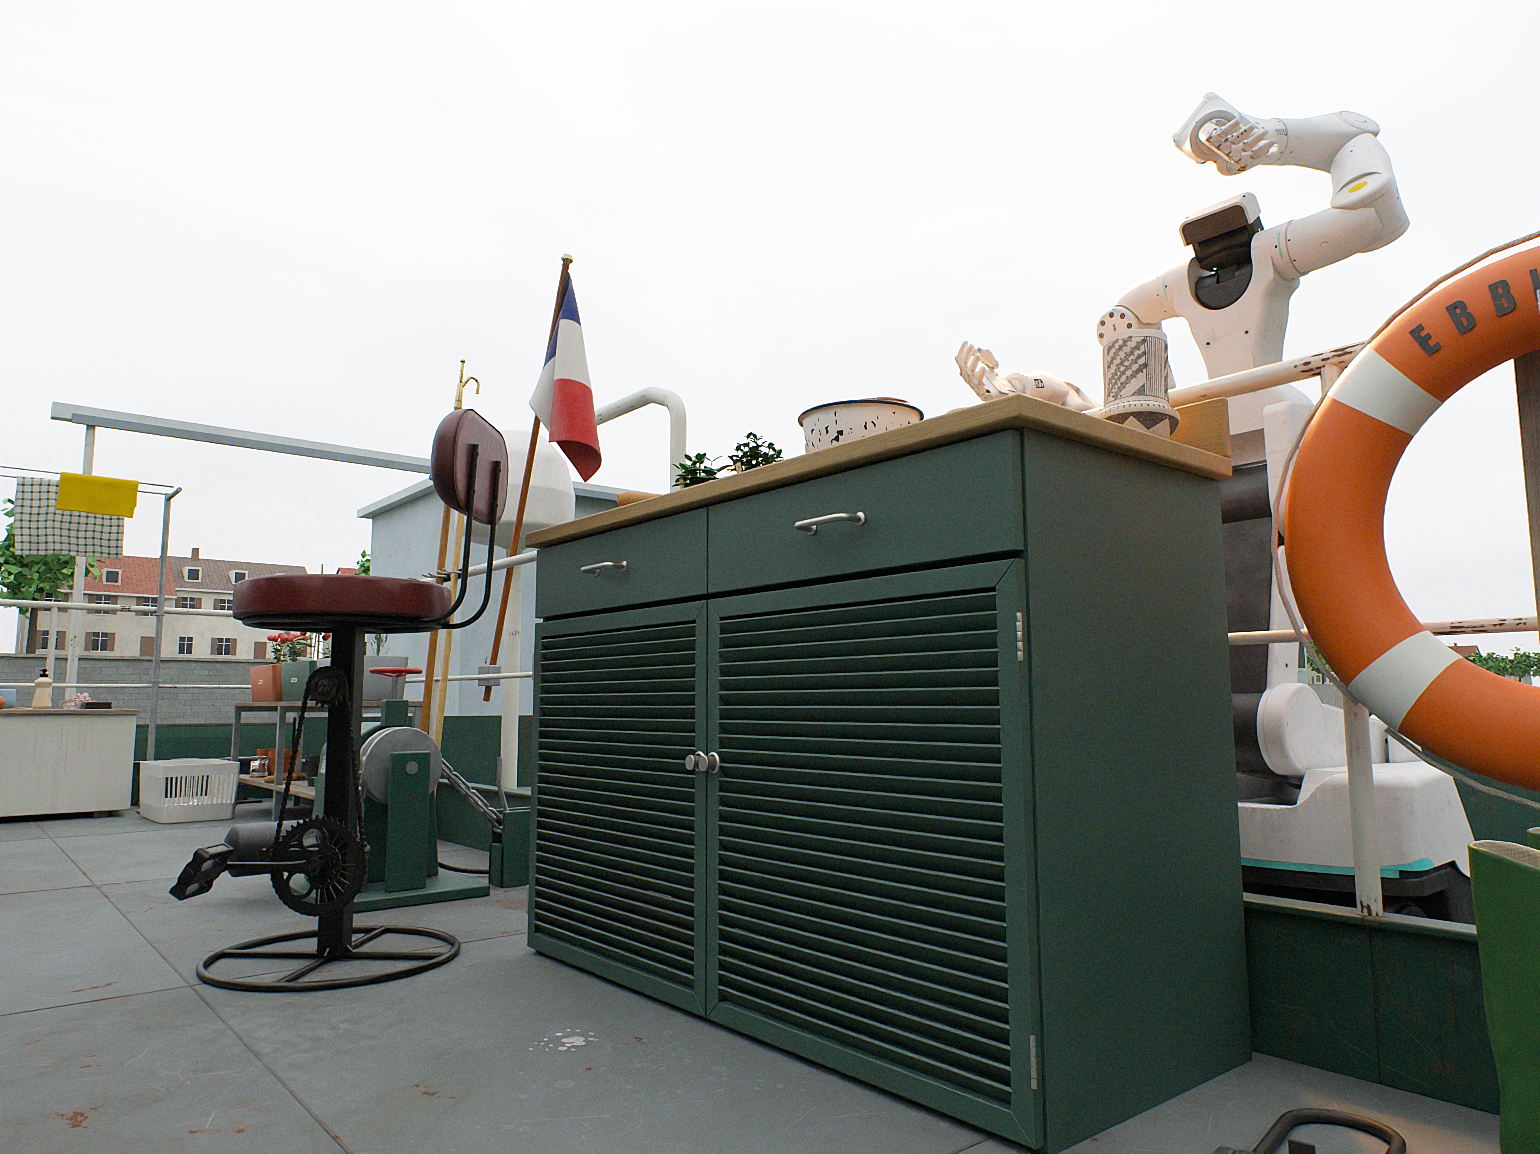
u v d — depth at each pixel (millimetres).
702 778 1591
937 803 1224
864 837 1324
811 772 1396
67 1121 1193
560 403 3154
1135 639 1297
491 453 2096
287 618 1849
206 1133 1159
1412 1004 1275
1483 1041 1216
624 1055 1412
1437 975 1257
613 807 1786
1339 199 1740
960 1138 1140
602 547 1883
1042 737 1153
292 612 1832
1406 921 1277
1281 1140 1115
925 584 1261
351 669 1993
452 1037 1490
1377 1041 1303
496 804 3329
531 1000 1675
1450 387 1214
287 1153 1107
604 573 1870
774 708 1467
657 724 1706
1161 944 1270
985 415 1188
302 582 1836
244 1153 1107
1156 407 1415
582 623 1920
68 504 4604
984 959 1152
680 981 1616
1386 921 1286
